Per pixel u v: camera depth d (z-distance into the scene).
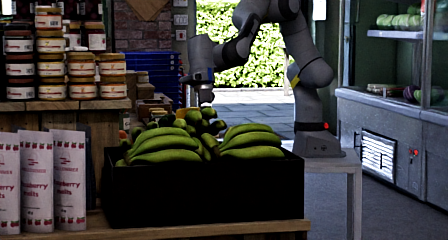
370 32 6.210
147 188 2.022
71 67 2.287
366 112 5.754
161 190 2.030
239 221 2.083
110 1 6.655
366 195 5.207
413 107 5.014
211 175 2.052
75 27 2.681
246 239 2.104
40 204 1.982
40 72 2.269
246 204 2.082
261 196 2.088
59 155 2.012
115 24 6.351
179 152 2.025
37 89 2.499
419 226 4.458
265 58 12.839
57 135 2.017
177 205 2.043
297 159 2.097
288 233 2.127
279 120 8.914
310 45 3.186
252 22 2.866
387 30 6.192
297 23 3.152
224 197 2.067
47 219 1.989
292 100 11.036
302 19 3.166
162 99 4.185
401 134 5.191
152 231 2.017
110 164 2.046
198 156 2.056
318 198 5.114
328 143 3.239
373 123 5.635
